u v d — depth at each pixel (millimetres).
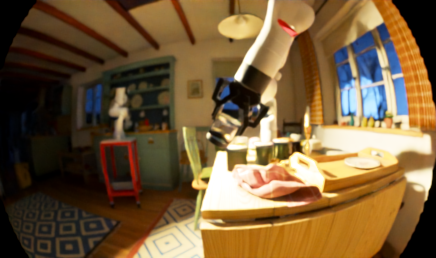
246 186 429
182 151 2364
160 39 2410
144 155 2286
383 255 320
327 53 1495
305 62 1740
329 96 1628
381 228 274
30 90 2331
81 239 855
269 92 722
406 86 344
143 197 2004
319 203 324
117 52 2373
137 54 2669
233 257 315
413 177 314
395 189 263
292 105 2522
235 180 536
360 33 796
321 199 323
